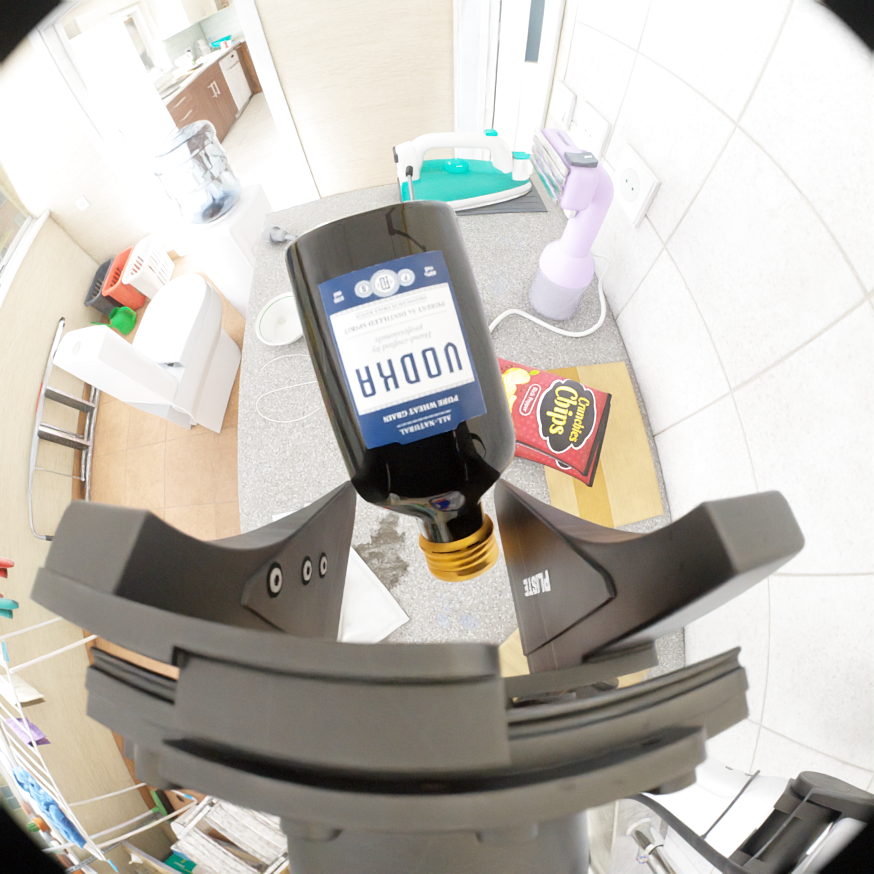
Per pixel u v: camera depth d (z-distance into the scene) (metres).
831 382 0.167
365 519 0.462
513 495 0.120
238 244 0.883
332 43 0.829
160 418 1.483
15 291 0.809
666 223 0.338
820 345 0.172
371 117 1.286
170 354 1.058
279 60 0.839
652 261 0.393
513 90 1.046
